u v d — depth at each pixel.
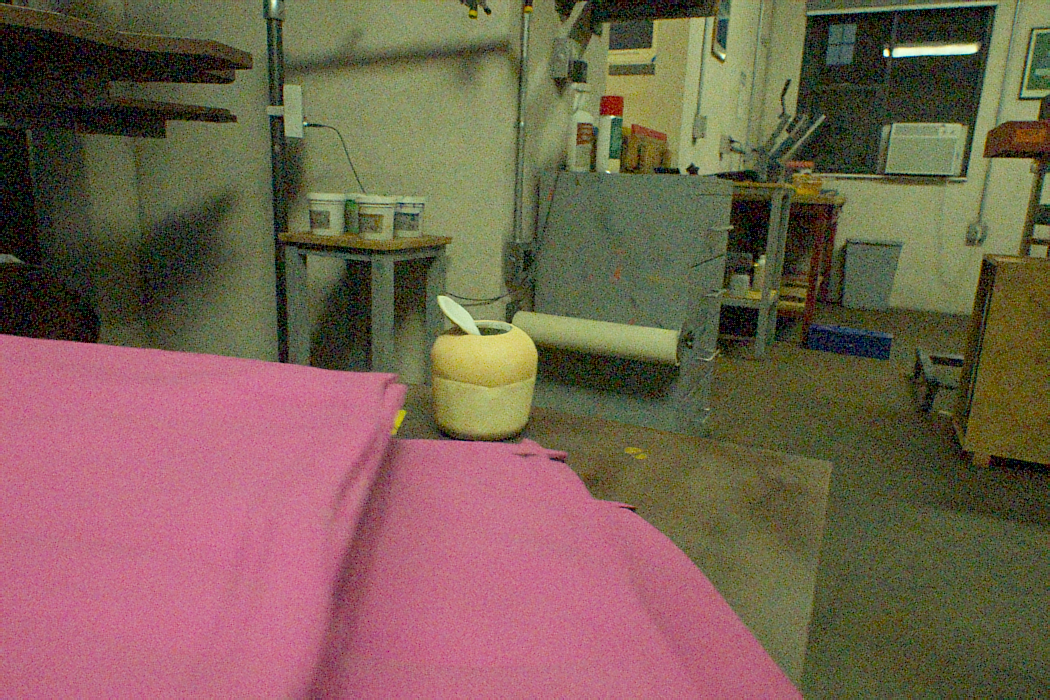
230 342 2.358
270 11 1.789
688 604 0.376
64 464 0.237
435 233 1.937
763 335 3.451
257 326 2.291
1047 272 2.047
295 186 2.118
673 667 0.248
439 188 1.906
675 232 1.833
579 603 0.271
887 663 1.260
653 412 1.948
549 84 1.991
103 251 2.380
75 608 0.164
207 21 2.150
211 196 2.275
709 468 0.671
